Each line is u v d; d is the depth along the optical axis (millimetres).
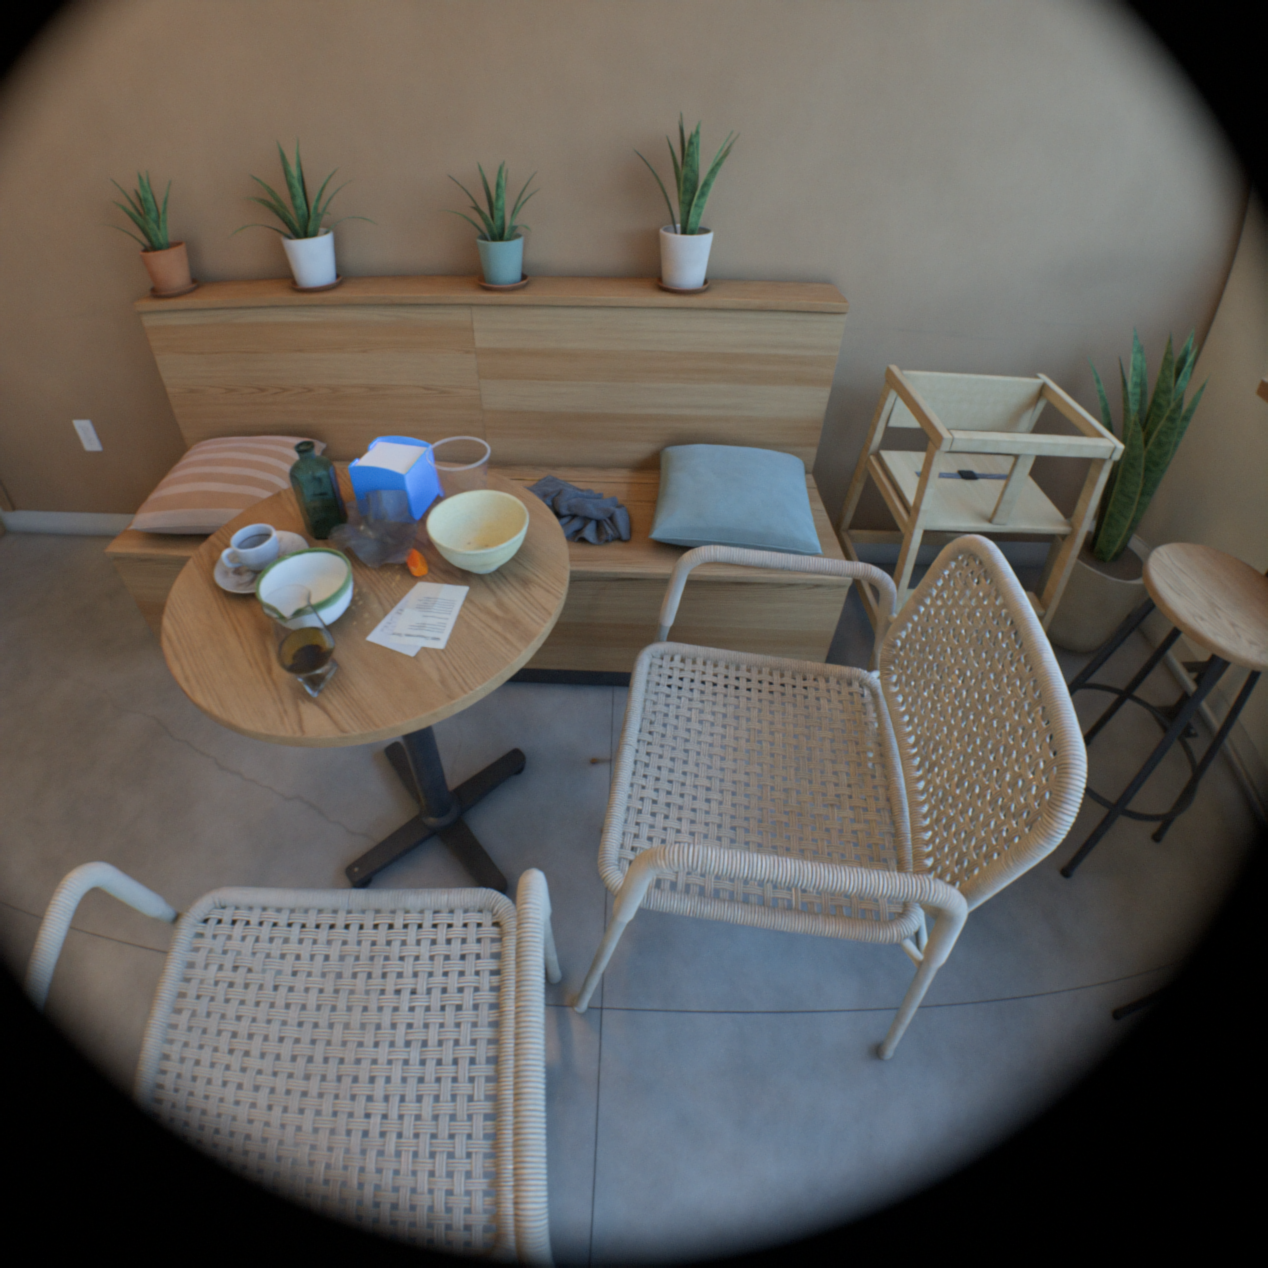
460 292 1506
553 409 1672
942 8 1215
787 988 1121
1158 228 1430
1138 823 1335
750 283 1568
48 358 1802
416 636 836
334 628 849
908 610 1061
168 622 852
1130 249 1470
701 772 1027
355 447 1770
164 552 1468
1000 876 654
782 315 1496
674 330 1532
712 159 1439
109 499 2119
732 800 989
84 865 665
